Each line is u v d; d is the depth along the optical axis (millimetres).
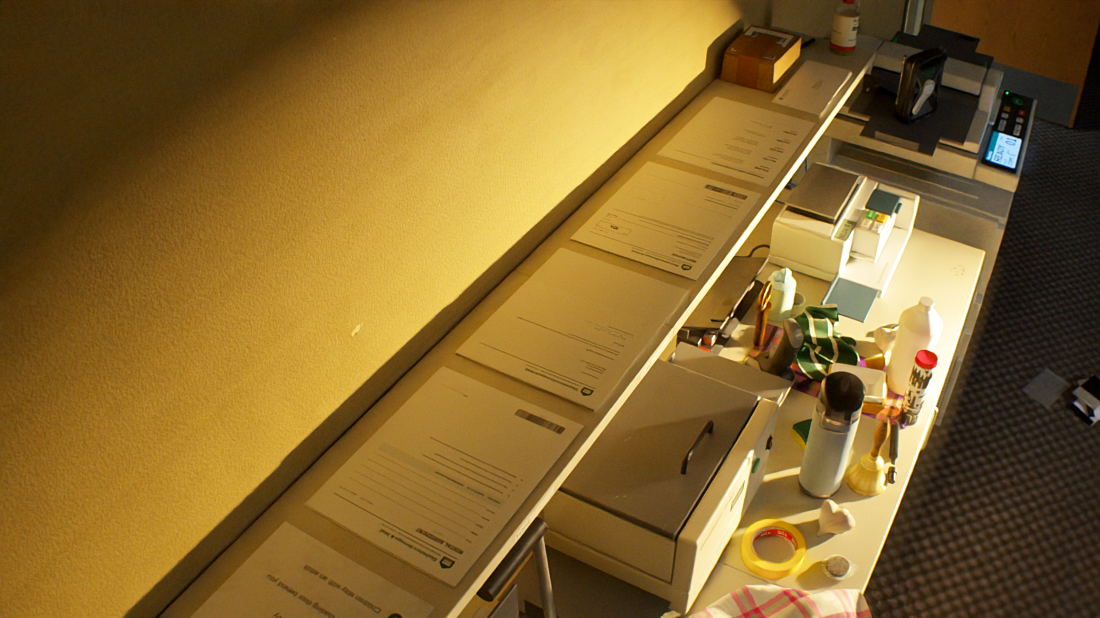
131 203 751
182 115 771
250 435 989
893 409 1808
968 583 2452
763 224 2334
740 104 1835
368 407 1183
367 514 1042
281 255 949
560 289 1362
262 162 881
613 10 1432
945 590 2440
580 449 1123
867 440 1746
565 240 1467
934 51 2293
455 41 1097
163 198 782
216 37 775
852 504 1623
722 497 1391
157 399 847
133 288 782
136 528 865
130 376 808
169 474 890
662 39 1635
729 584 1499
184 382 875
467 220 1254
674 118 1789
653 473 1433
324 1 880
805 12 2431
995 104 2509
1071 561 2475
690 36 1748
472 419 1161
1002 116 2537
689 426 1511
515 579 1479
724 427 1507
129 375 806
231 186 854
